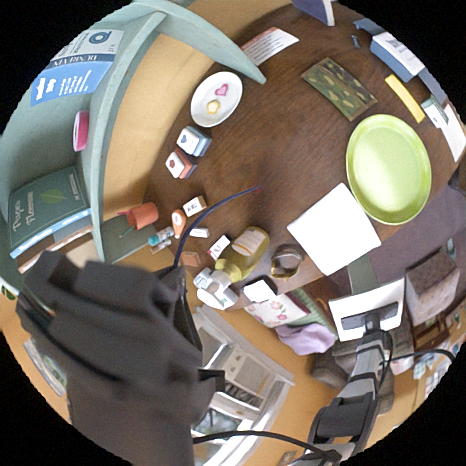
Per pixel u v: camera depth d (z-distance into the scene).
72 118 0.117
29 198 0.095
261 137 0.285
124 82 0.147
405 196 0.176
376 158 0.187
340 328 0.380
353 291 0.404
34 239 0.099
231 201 0.383
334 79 0.148
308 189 0.286
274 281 0.420
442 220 0.402
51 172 0.145
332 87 0.160
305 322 0.817
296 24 0.091
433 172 0.111
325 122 0.213
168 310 0.055
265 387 0.624
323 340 0.755
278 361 0.873
